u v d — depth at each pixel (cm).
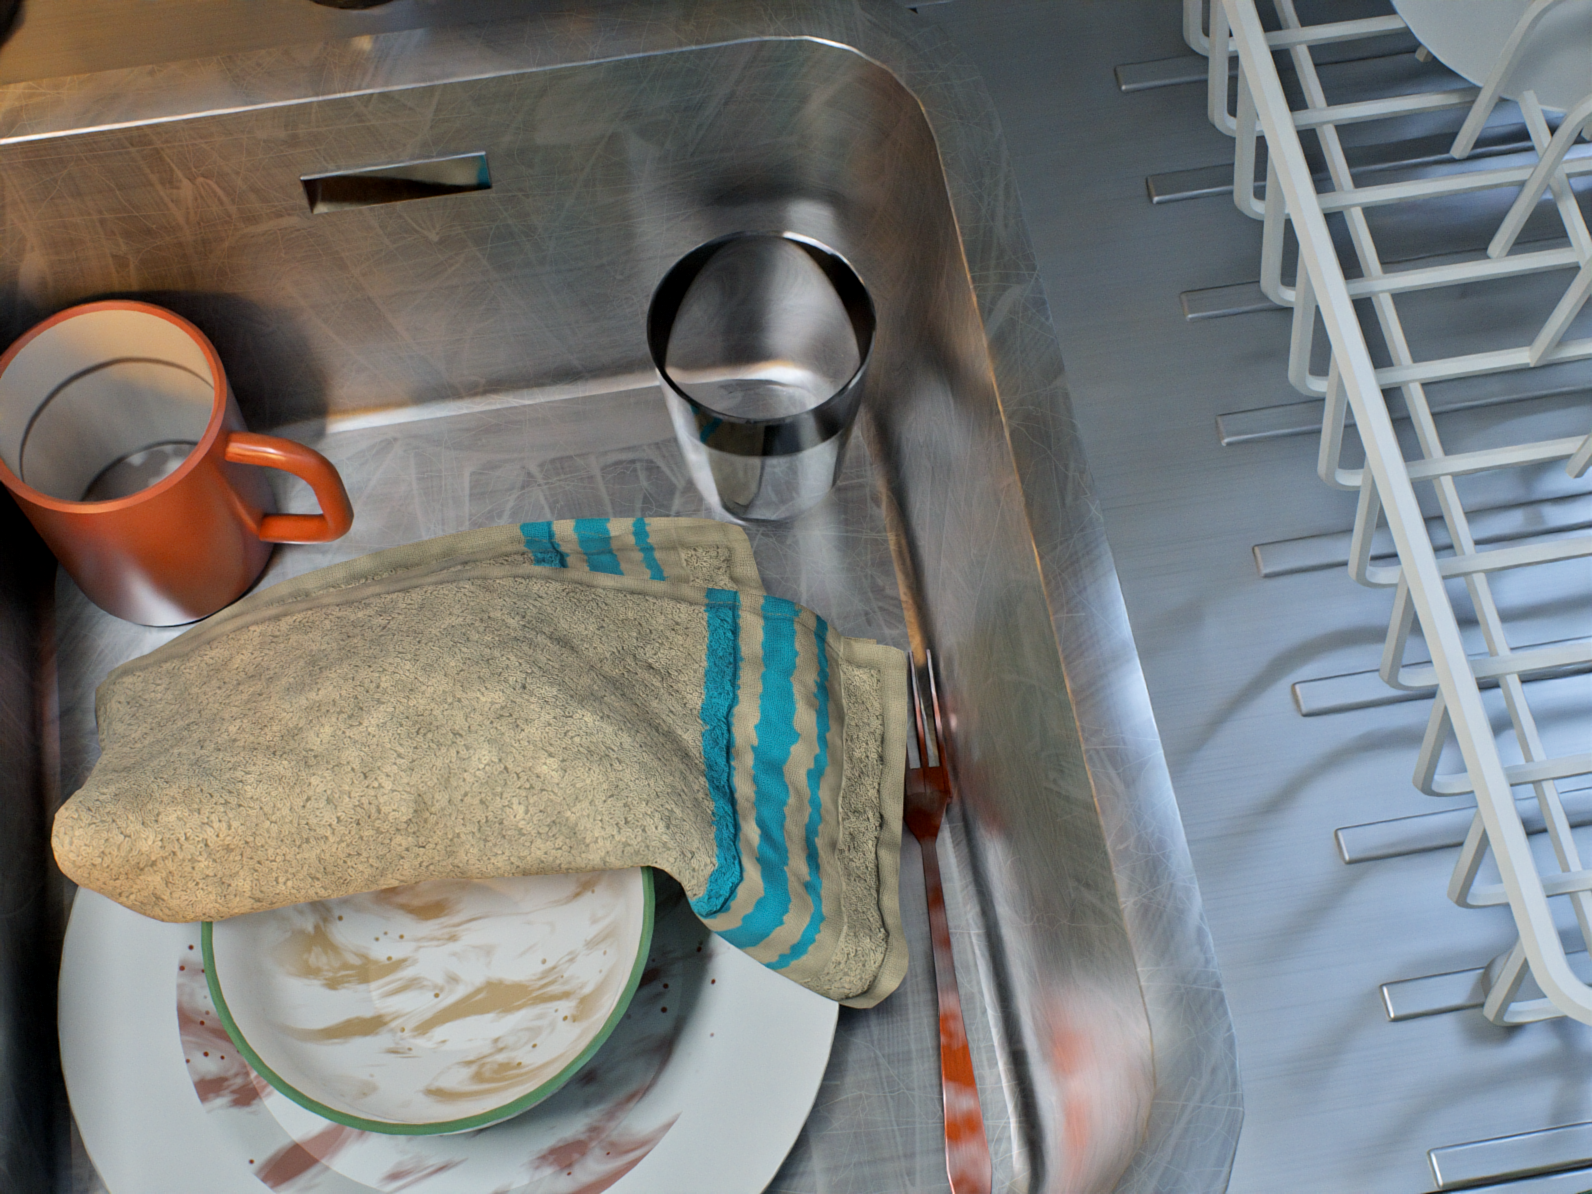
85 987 71.9
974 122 68.3
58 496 79.0
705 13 70.2
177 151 70.1
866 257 77.3
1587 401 64.2
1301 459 63.5
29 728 76.9
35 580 80.0
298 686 69.8
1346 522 62.6
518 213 75.3
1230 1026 56.3
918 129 69.7
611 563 78.9
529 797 66.7
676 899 74.6
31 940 73.4
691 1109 70.5
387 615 73.7
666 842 66.6
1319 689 60.2
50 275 74.0
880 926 71.3
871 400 82.8
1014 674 66.5
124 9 70.7
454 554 80.4
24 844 74.4
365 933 73.2
